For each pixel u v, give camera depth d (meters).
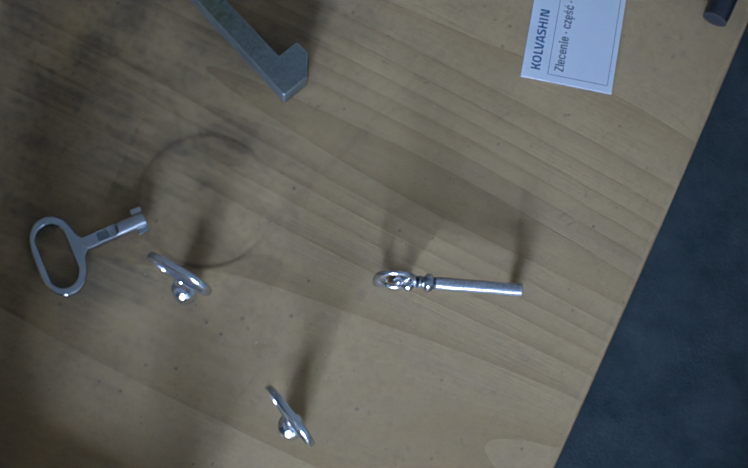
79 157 0.909
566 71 0.927
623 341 1.808
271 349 0.884
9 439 0.868
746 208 1.851
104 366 0.880
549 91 0.925
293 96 0.921
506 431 0.875
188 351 0.883
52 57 0.924
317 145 0.914
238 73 0.924
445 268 0.898
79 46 0.926
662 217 0.909
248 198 0.906
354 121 0.918
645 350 1.806
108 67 0.923
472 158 0.914
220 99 0.920
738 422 1.787
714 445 1.780
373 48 0.930
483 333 0.889
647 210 0.909
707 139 1.871
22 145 0.911
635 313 1.816
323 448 0.871
